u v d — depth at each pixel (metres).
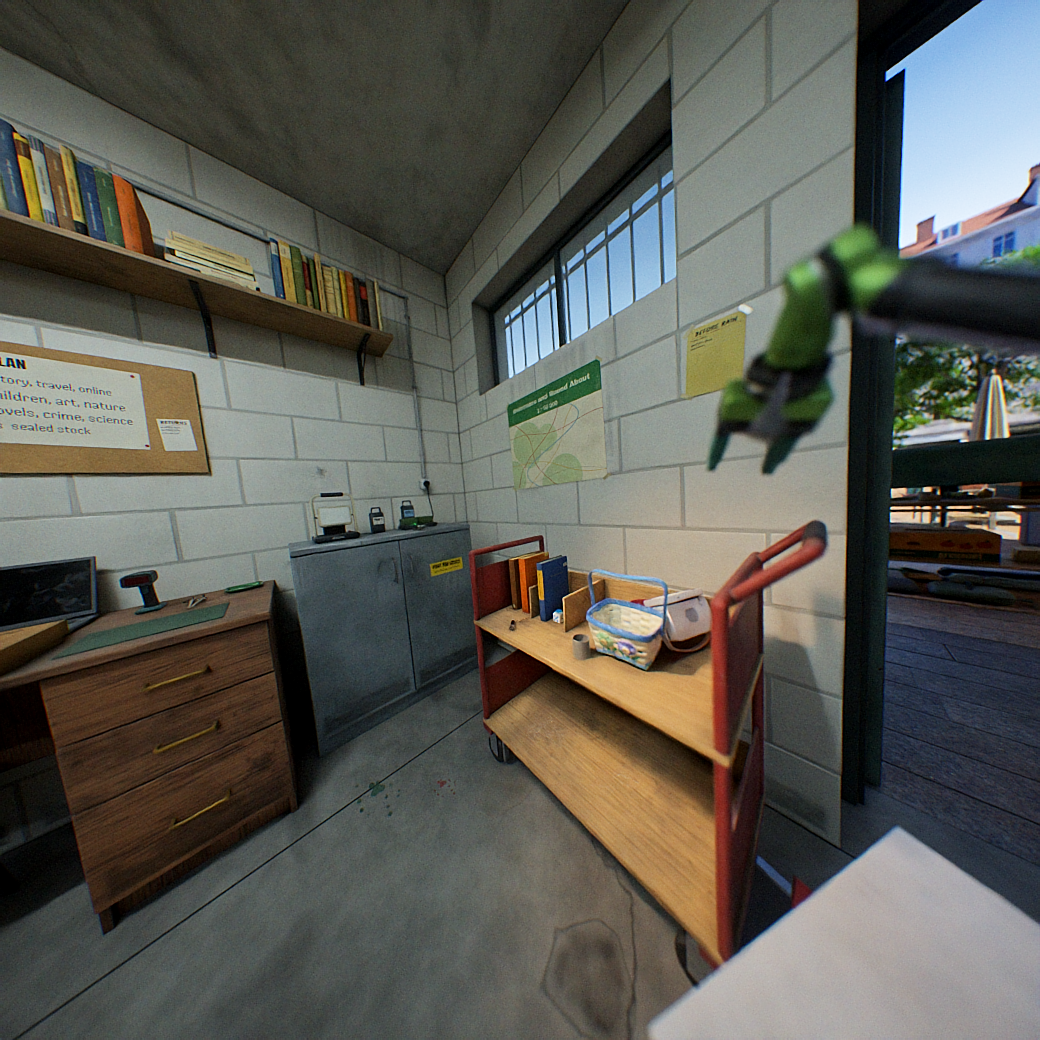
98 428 1.018
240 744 0.862
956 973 0.310
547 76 1.062
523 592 1.064
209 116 1.094
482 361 1.824
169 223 1.134
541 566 0.966
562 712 1.077
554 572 1.011
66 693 0.662
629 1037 0.523
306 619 1.120
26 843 0.939
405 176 1.347
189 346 1.173
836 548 0.702
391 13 0.899
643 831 0.685
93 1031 0.576
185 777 0.788
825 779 0.766
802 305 0.234
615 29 0.951
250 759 0.878
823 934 0.343
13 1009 0.611
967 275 0.176
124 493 1.067
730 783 0.459
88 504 1.015
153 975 0.641
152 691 0.748
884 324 0.207
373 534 1.481
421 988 0.595
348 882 0.774
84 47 0.915
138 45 0.920
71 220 0.854
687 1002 0.306
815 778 0.781
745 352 0.791
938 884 0.376
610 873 0.749
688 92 0.823
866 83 0.696
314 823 0.928
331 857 0.833
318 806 0.981
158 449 1.111
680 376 0.923
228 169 1.245
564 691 1.190
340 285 1.339
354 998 0.589
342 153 1.241
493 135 1.222
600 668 0.702
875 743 0.883
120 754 0.714
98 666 0.691
